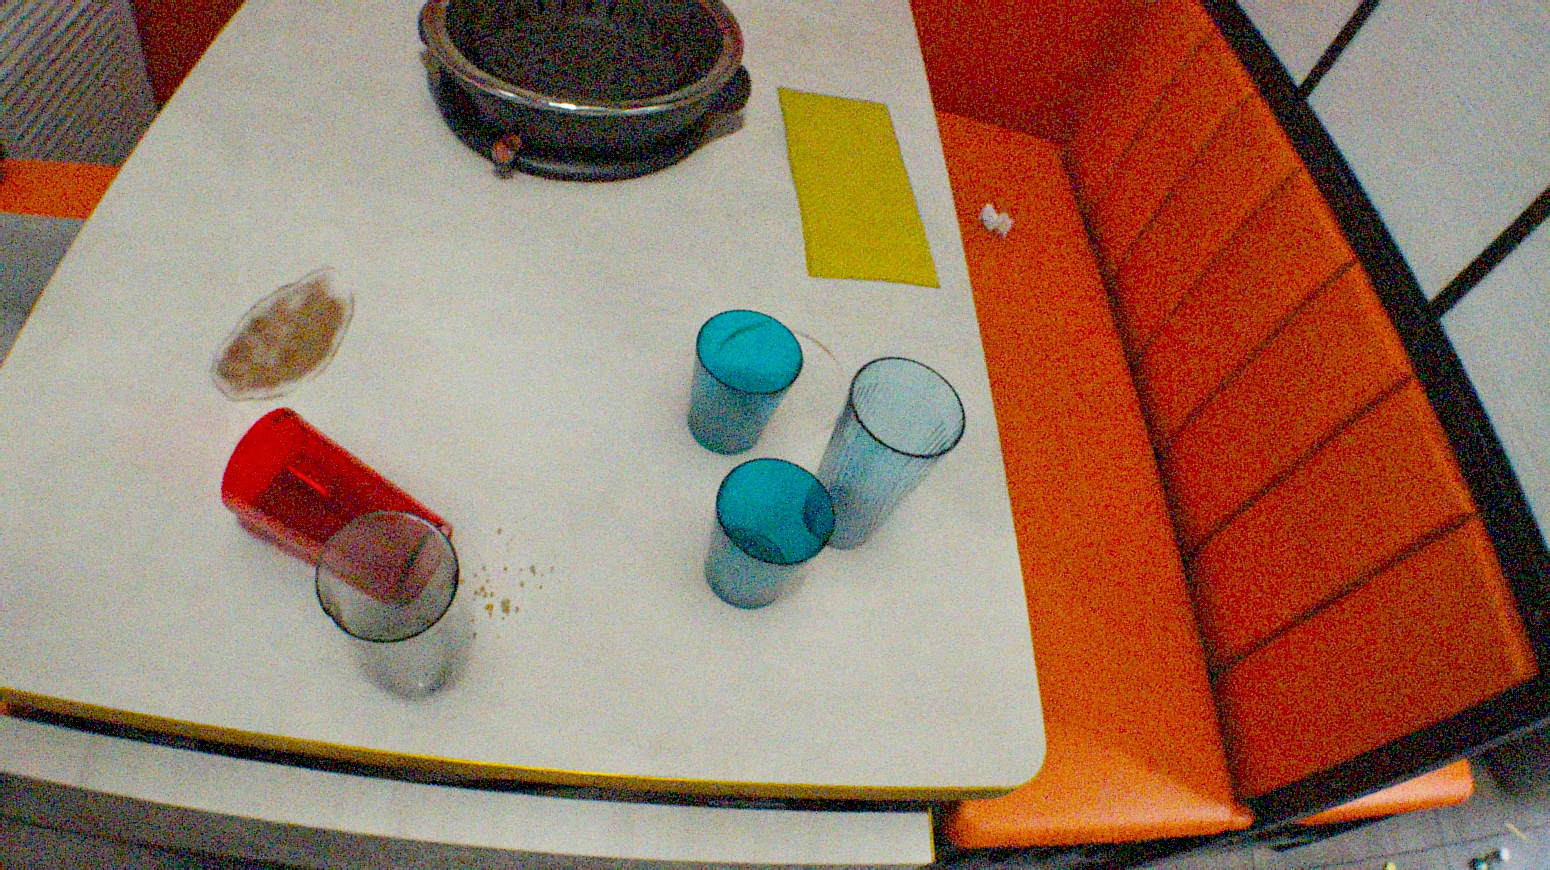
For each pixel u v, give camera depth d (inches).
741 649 26.27
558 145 33.43
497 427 27.93
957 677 27.74
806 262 35.99
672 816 24.75
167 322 26.23
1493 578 30.21
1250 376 45.78
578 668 24.53
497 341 29.71
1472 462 32.76
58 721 38.60
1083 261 61.49
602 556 26.61
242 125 31.85
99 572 21.40
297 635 22.50
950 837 37.99
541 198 33.96
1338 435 39.24
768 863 24.79
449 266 30.87
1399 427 35.59
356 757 22.15
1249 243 46.54
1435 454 33.63
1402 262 37.76
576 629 25.13
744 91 36.68
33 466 22.19
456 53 31.56
